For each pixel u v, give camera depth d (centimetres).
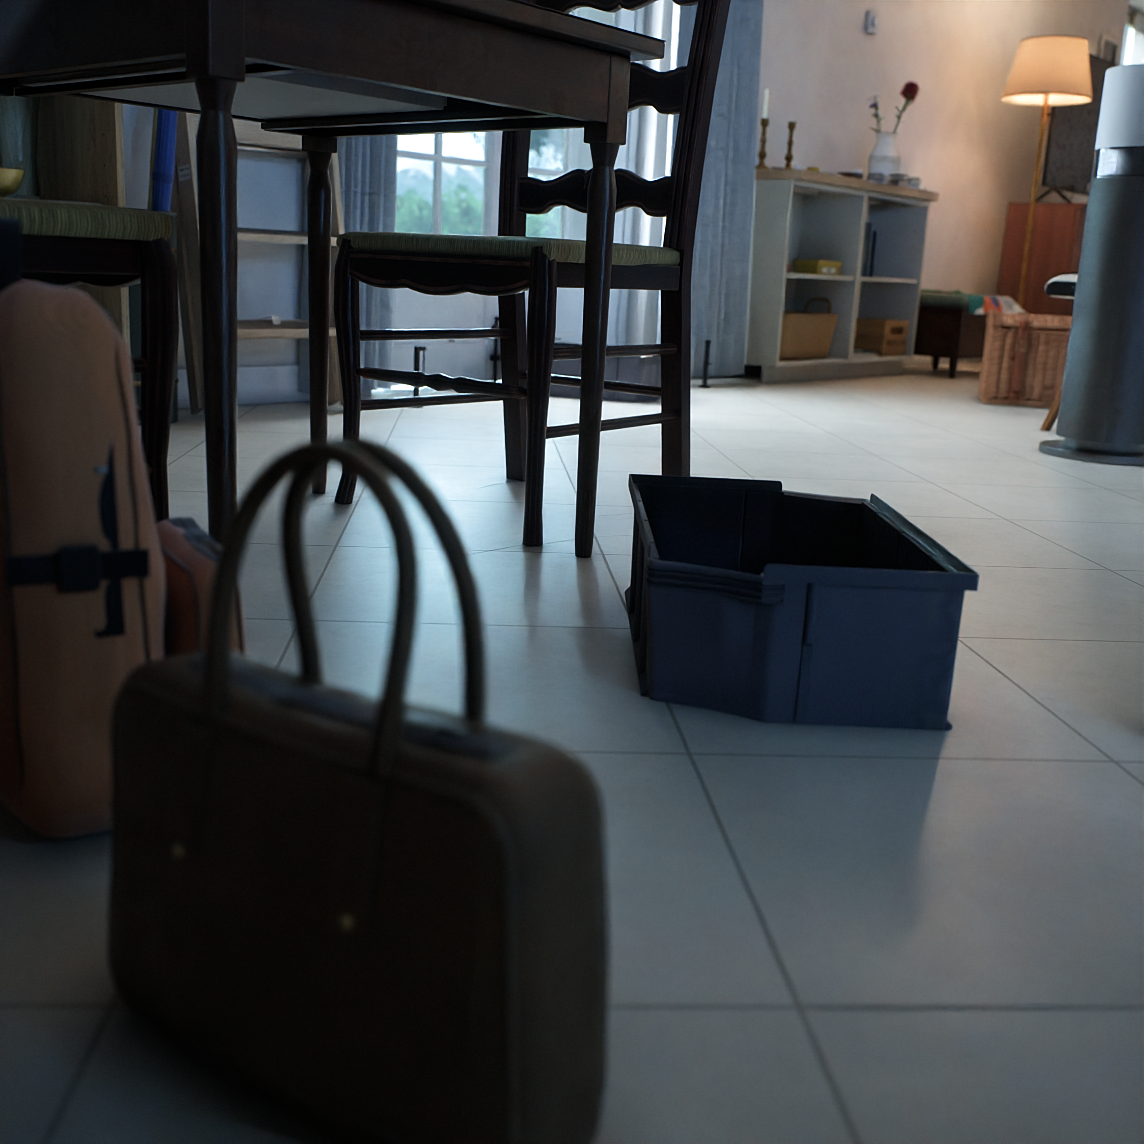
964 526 228.2
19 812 89.6
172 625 96.7
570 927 56.6
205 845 62.2
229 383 135.6
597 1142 63.1
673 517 167.8
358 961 57.1
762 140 499.3
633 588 157.0
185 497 219.4
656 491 167.1
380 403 221.4
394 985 56.4
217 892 61.7
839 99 559.4
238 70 128.9
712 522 168.0
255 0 129.1
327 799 57.9
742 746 116.8
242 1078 63.6
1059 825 103.0
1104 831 102.3
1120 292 315.3
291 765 59.4
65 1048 68.3
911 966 80.7
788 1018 74.4
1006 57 677.9
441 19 147.9
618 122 174.5
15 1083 65.3
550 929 55.3
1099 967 81.7
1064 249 658.4
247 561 176.7
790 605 120.4
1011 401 461.3
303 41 134.3
